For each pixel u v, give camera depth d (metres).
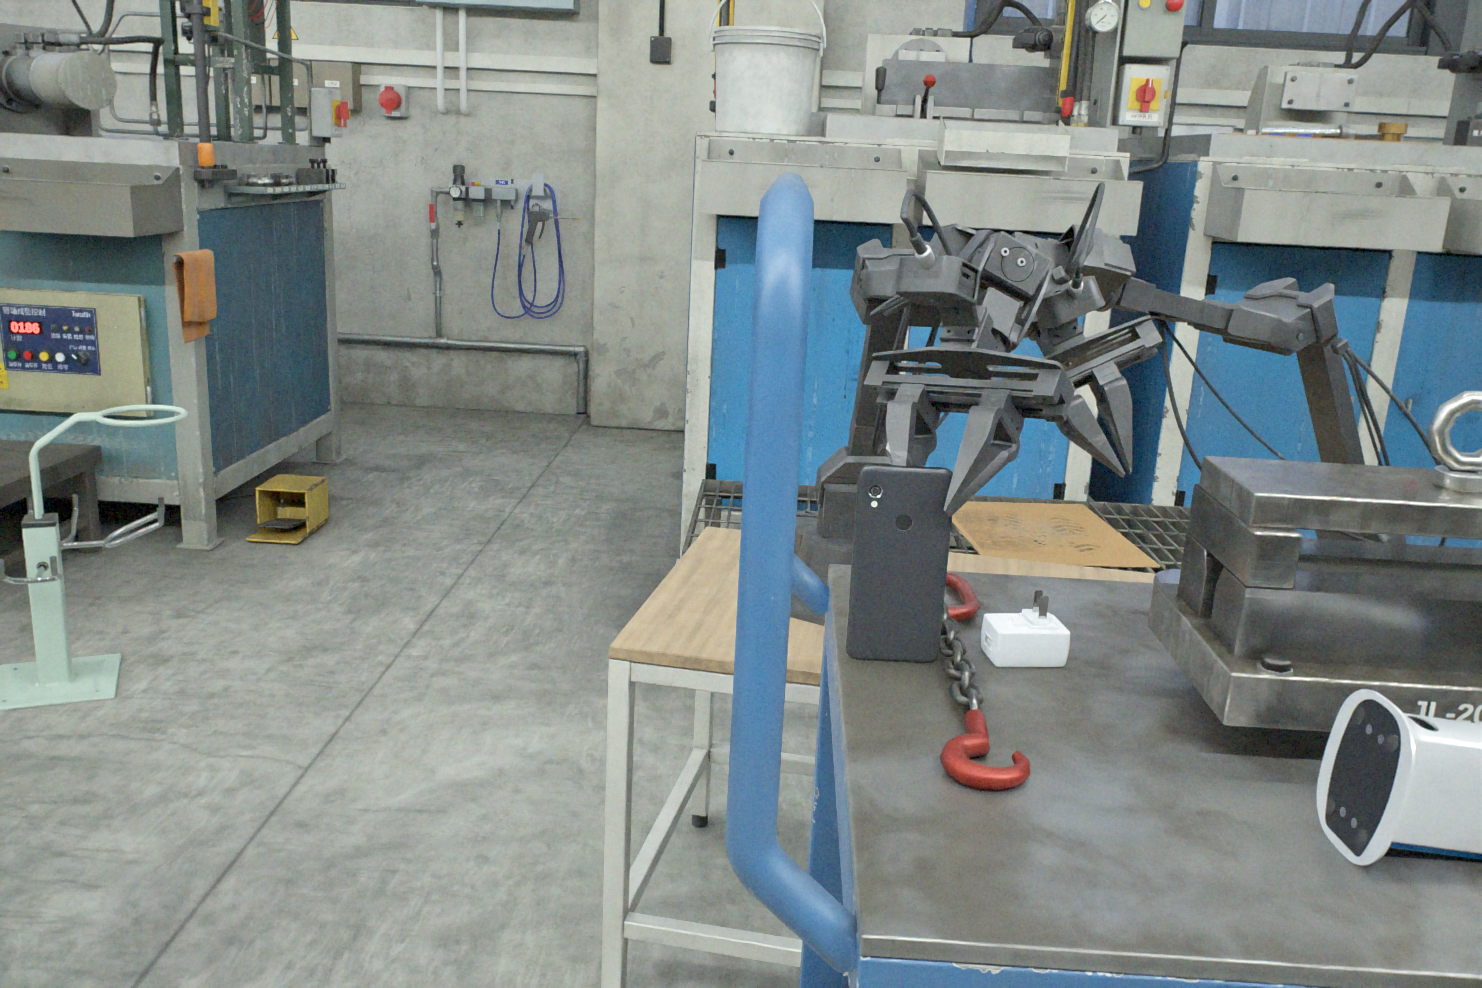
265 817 1.825
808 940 0.611
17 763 1.942
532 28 4.328
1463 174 2.692
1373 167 2.694
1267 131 2.887
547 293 4.564
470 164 4.456
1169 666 0.930
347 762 1.998
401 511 3.355
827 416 2.891
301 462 3.802
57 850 1.716
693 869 1.749
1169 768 0.769
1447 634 0.768
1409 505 0.758
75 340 2.830
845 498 1.447
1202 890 0.639
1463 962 0.590
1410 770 0.634
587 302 4.567
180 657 2.361
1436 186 2.699
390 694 2.249
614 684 1.330
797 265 0.535
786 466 0.550
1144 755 0.785
